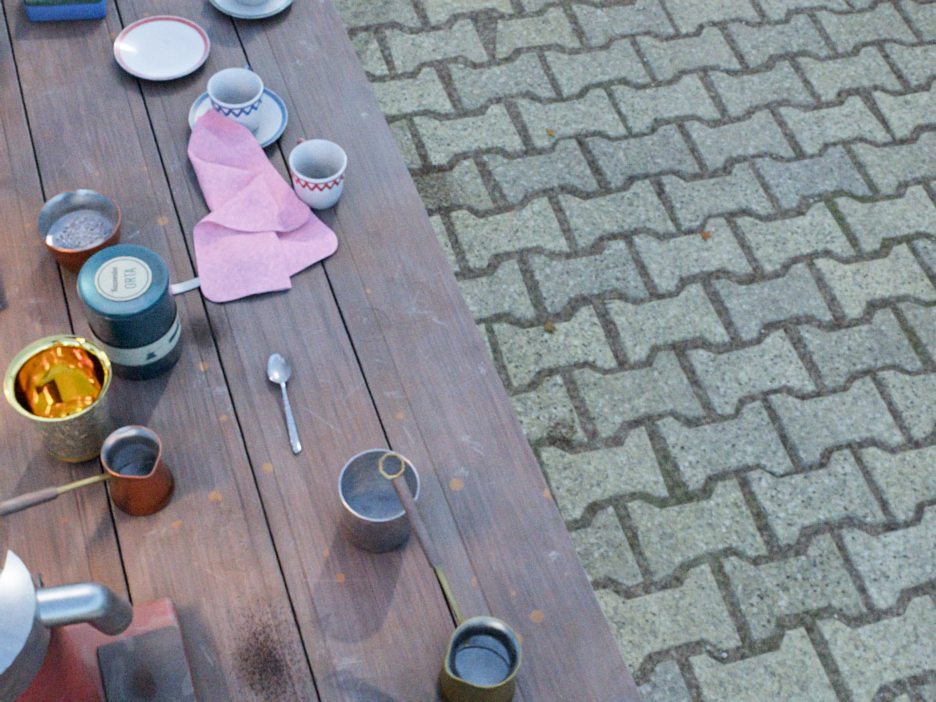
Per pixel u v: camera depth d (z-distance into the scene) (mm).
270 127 1370
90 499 1094
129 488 1057
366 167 1356
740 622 1907
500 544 1098
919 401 2178
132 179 1320
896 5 2840
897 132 2584
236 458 1129
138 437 1068
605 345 2200
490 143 2476
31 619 757
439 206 2366
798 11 2799
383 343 1218
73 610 789
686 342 2220
